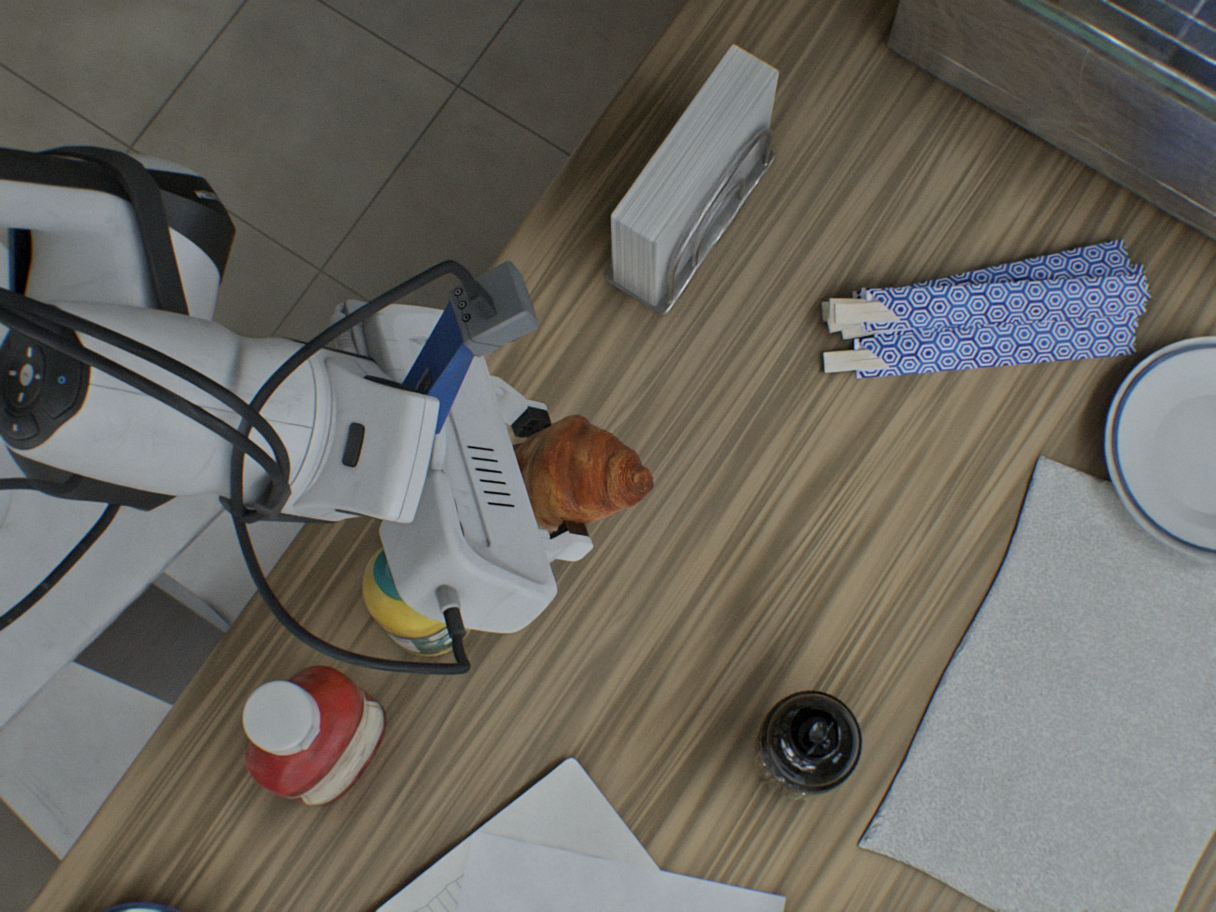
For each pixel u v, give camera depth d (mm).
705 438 1257
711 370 1269
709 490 1248
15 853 2074
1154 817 1187
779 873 1183
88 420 818
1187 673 1210
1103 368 1266
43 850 2074
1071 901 1174
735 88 1183
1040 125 1281
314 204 2268
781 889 1181
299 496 898
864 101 1319
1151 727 1202
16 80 2315
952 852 1183
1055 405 1260
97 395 817
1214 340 1247
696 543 1239
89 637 1252
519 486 980
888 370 1264
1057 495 1241
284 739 1005
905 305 1250
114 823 1196
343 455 882
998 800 1191
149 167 921
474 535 937
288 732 1006
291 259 2250
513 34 2323
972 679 1210
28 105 2306
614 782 1199
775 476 1250
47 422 820
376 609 1111
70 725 2097
